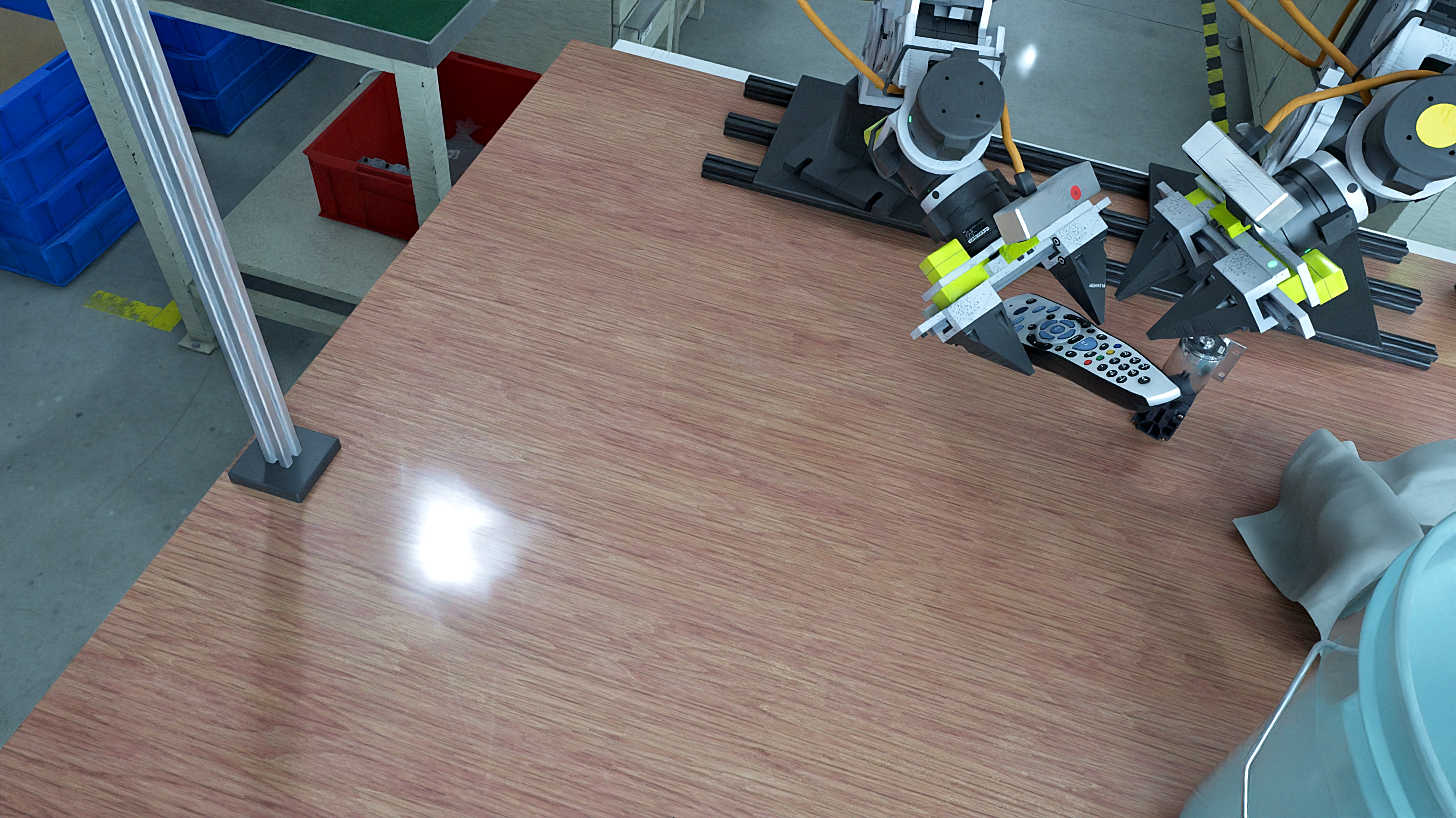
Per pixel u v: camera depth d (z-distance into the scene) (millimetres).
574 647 704
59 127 1742
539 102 1134
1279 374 969
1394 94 644
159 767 621
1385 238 1103
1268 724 507
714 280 970
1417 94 599
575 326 909
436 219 985
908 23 764
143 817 602
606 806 635
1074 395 920
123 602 690
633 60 1213
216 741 635
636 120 1131
